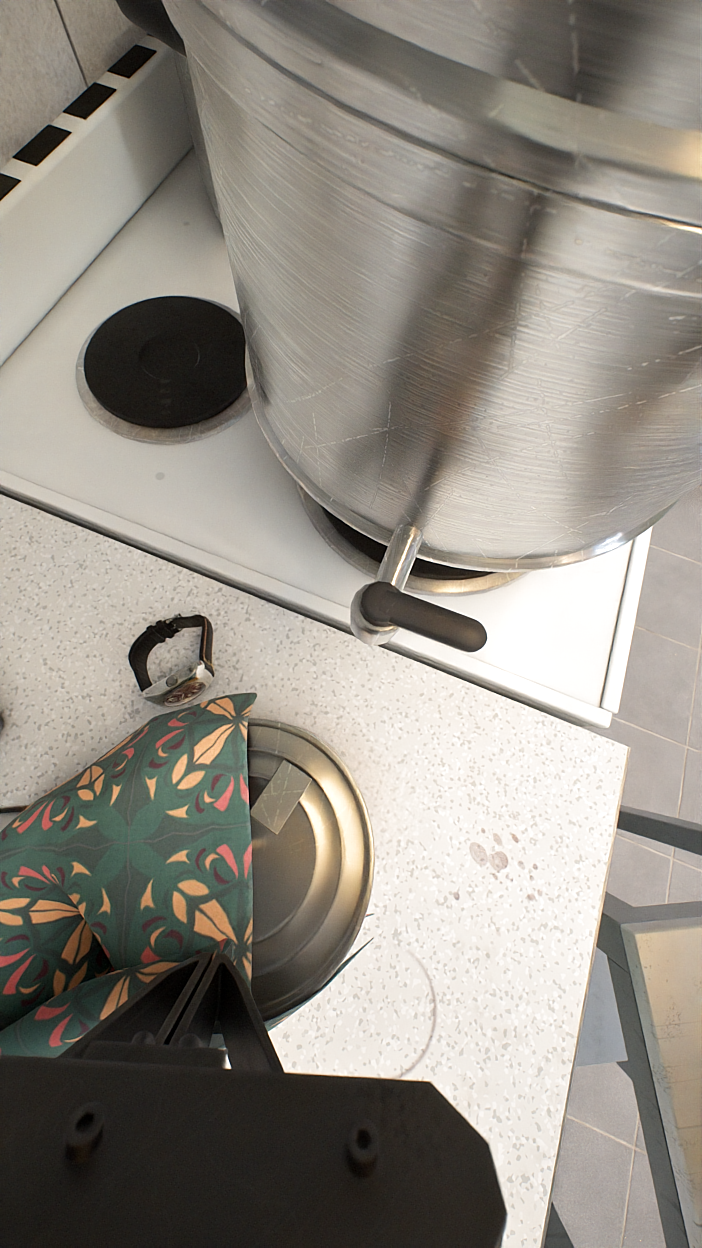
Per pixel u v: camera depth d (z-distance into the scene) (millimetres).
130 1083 62
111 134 373
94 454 340
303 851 160
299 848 160
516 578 319
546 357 94
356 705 289
